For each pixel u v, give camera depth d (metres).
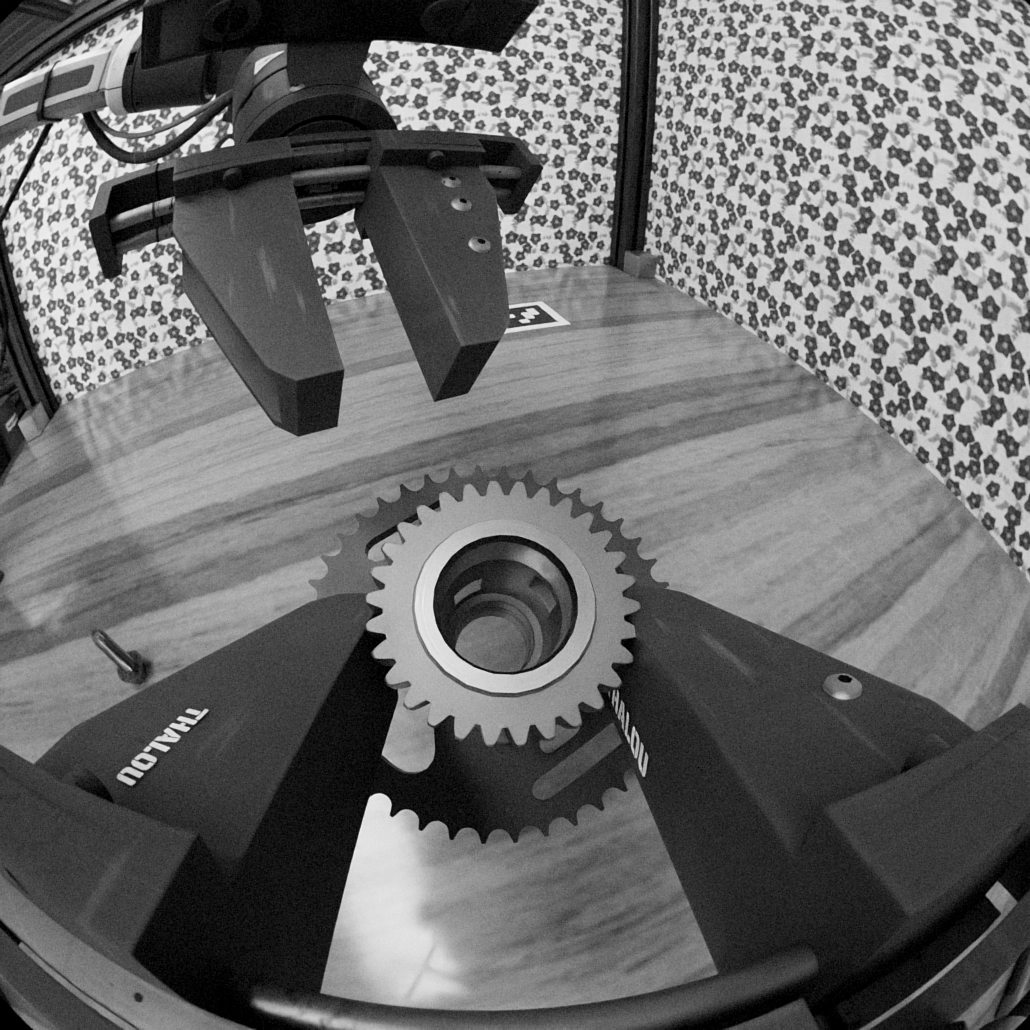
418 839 0.159
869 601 0.240
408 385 0.406
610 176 0.591
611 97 0.493
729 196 0.461
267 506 0.296
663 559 0.268
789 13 0.218
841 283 0.372
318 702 0.052
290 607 0.240
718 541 0.277
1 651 0.179
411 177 0.110
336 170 0.107
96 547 0.262
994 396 0.246
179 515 0.289
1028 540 0.234
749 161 0.405
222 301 0.079
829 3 0.167
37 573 0.237
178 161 0.075
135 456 0.343
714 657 0.064
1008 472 0.249
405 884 0.144
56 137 0.198
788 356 0.481
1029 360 0.199
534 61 0.425
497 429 0.356
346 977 0.108
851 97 0.238
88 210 0.308
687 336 0.496
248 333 0.079
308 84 0.089
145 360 0.493
